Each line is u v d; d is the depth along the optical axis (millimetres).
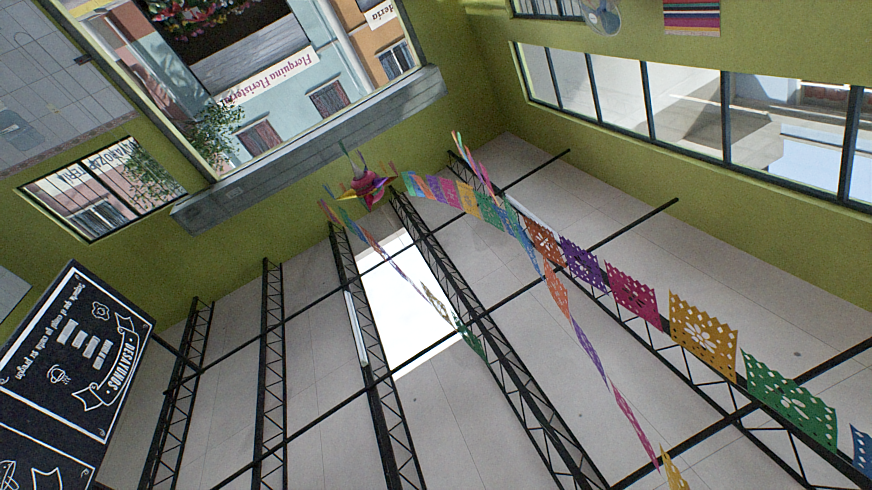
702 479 2816
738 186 3499
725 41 2949
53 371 3674
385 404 3947
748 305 3495
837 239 3051
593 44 4116
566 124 5368
